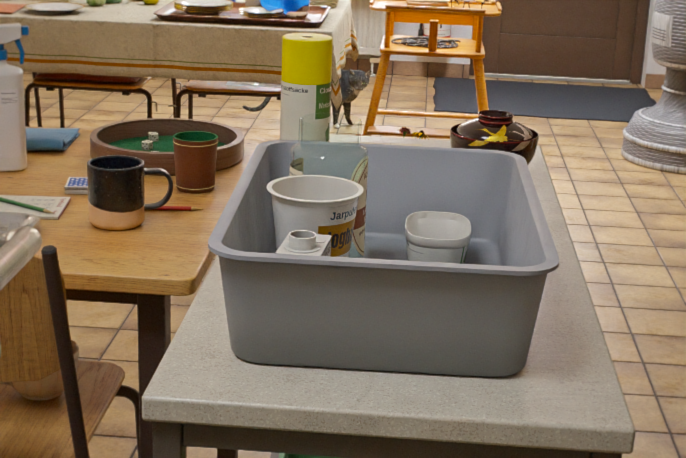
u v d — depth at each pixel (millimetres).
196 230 1818
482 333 1050
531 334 1067
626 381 3129
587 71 7100
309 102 1480
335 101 3747
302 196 1232
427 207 1416
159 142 2285
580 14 7014
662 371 3198
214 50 3740
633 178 5054
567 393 1048
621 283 3832
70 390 1580
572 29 7044
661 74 6936
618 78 7099
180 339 1127
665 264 4026
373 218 1422
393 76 7009
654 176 5098
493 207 1407
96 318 3397
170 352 1099
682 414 2958
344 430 1007
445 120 5962
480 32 4348
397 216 1420
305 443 1024
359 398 1023
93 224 1807
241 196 1192
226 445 1031
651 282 3851
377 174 1411
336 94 3740
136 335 3294
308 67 1467
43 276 1516
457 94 6554
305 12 3817
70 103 6010
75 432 1614
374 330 1055
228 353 1101
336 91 3738
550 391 1050
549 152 5424
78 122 5631
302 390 1034
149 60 3763
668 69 5252
